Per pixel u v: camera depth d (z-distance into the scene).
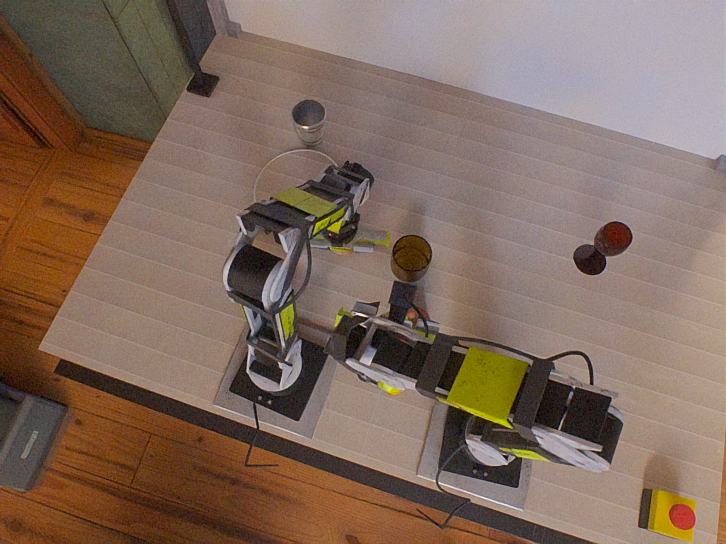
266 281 0.578
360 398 0.954
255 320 0.772
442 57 1.157
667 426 0.944
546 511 0.887
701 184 1.142
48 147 2.215
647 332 1.011
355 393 0.957
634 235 1.090
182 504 1.711
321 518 1.697
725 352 0.999
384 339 0.668
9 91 1.850
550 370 0.528
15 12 1.648
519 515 0.884
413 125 1.184
